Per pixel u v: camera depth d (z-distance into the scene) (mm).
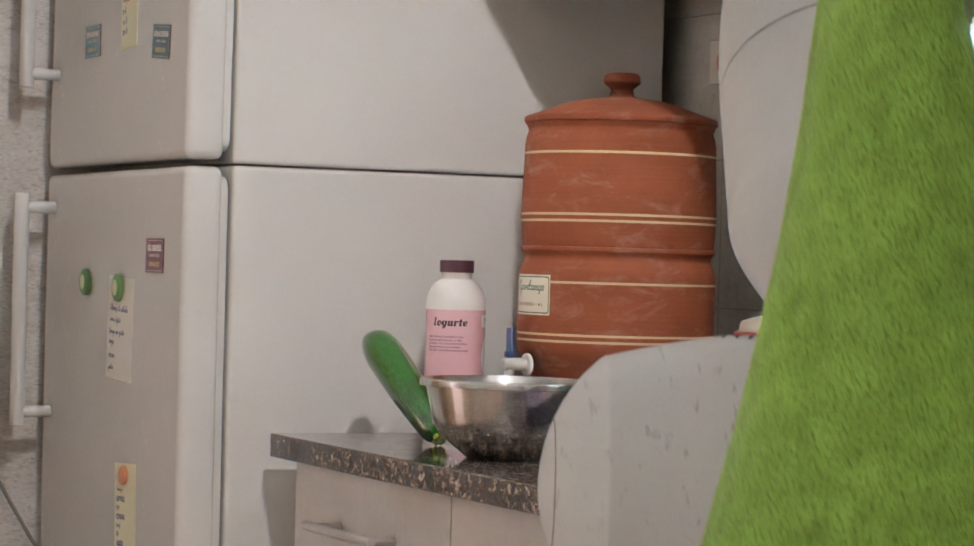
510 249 3442
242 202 3272
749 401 423
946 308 410
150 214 3359
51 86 3829
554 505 886
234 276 3269
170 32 3302
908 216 412
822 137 425
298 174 3305
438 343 3254
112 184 3508
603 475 866
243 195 3272
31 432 3826
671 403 871
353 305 3343
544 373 3209
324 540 3168
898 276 410
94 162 3593
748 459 417
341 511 3121
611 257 3152
